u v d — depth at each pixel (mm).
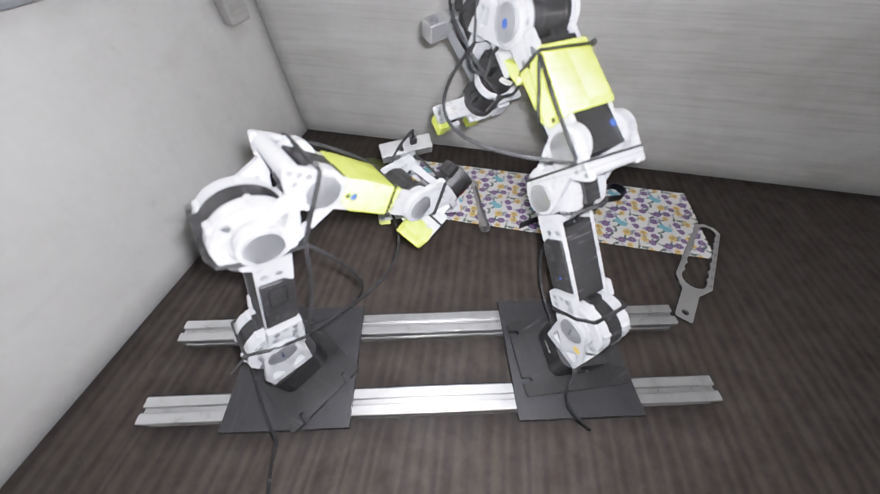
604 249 704
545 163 333
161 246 616
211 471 445
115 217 528
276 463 451
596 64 300
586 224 373
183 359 548
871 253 694
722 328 581
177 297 628
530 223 744
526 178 866
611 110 299
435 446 463
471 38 376
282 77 886
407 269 670
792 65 631
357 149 961
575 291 380
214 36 656
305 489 432
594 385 468
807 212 778
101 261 518
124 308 566
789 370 532
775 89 671
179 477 441
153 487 434
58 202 453
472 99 421
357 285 644
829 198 810
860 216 768
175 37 578
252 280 303
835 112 683
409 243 717
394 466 448
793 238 723
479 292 633
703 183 851
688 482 435
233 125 742
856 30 570
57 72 431
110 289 538
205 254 256
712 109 730
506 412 492
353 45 783
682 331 578
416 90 846
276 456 456
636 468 446
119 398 507
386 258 689
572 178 299
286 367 410
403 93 861
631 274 660
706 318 594
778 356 548
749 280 649
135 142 540
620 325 376
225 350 558
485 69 360
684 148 821
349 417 449
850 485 433
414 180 389
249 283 328
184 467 448
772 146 770
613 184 817
